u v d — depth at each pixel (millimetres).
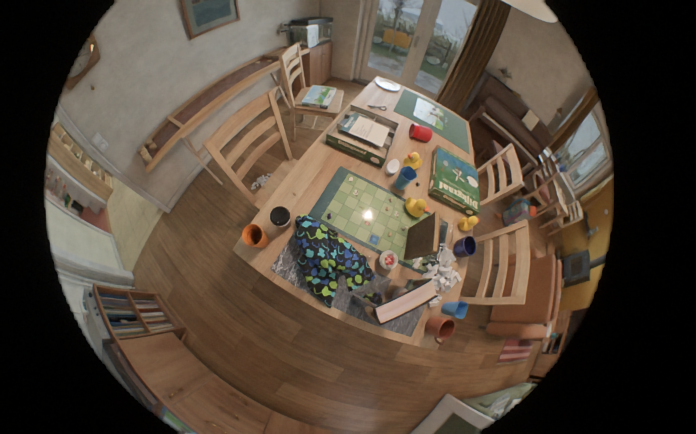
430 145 841
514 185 584
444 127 944
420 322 433
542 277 455
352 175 707
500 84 1004
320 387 695
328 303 457
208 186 1466
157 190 1073
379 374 758
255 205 933
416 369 747
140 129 704
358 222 612
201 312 903
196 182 1479
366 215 626
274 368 761
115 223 1064
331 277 509
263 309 1010
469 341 802
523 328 366
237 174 736
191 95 1024
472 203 604
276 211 508
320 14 1650
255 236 560
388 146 744
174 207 1320
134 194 1320
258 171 1576
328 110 1369
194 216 1304
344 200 651
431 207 657
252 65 1338
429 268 517
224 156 1651
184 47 677
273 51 1509
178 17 436
